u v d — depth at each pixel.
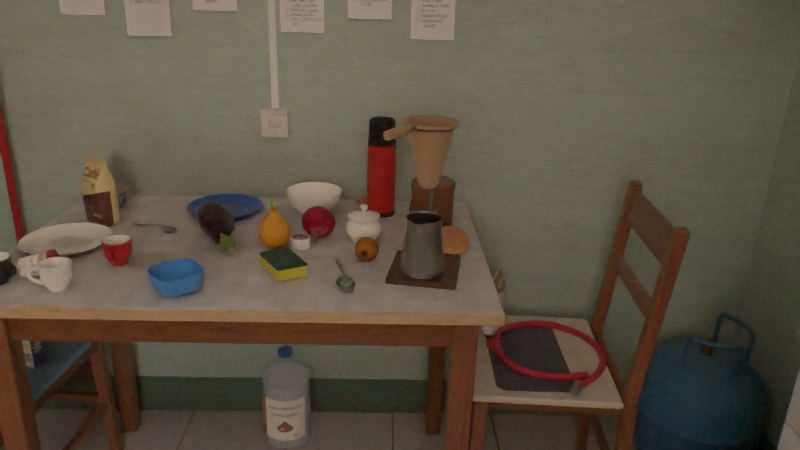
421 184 1.383
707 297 2.099
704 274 2.071
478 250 1.598
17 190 1.937
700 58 1.841
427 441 2.094
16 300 1.296
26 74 1.823
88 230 1.621
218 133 1.889
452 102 1.871
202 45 1.805
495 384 1.613
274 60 1.811
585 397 1.573
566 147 1.922
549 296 2.088
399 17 1.789
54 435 2.072
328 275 1.442
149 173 1.926
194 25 1.786
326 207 1.745
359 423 2.169
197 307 1.289
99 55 1.809
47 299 1.303
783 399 1.880
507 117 1.888
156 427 2.121
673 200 1.984
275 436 2.023
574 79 1.854
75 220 1.712
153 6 1.761
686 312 2.116
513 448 2.074
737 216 2.005
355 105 1.869
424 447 2.067
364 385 2.188
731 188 1.974
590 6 1.788
